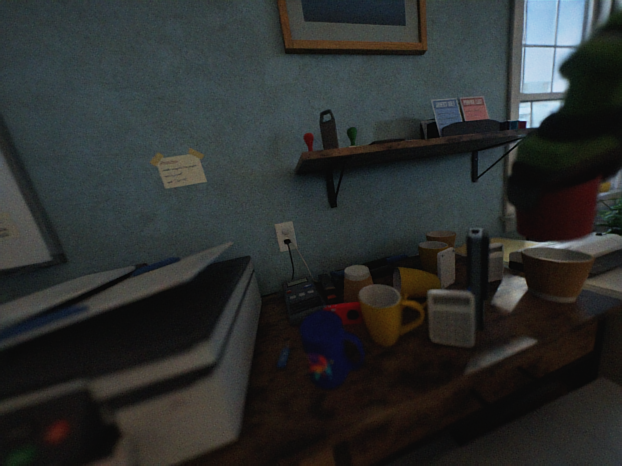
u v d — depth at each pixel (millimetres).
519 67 777
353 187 697
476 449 279
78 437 181
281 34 564
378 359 337
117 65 485
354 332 411
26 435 176
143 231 556
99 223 527
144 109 512
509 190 282
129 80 495
